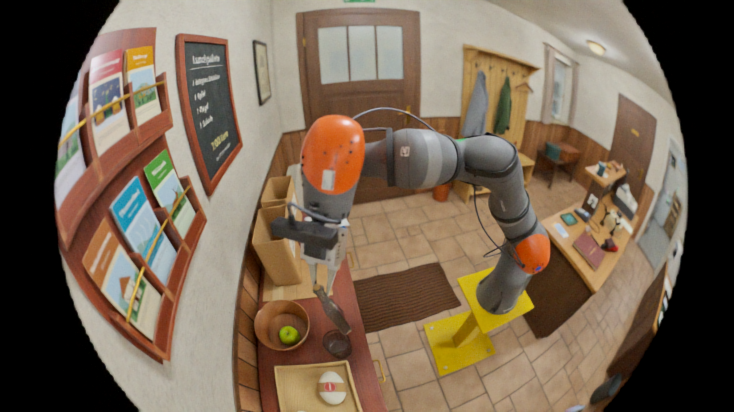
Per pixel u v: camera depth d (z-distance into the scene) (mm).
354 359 593
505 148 466
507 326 1280
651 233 1261
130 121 179
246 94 994
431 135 466
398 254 2036
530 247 581
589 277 717
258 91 1187
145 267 196
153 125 250
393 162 476
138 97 195
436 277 1782
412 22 1677
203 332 353
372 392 487
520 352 1053
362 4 1518
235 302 593
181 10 246
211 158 598
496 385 887
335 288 845
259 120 1256
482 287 885
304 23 1498
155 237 266
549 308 1020
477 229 2241
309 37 1590
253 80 1108
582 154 2714
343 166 407
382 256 2025
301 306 698
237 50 788
